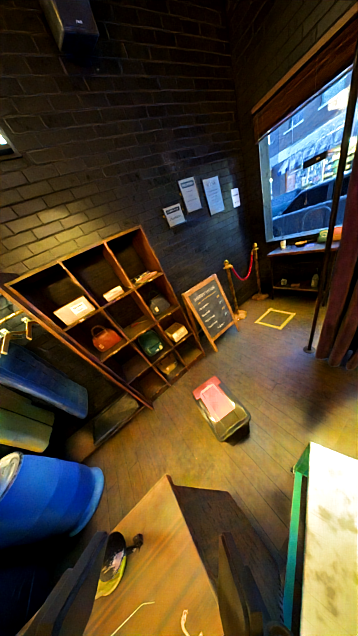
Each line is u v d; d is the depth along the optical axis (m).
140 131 1.167
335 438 0.977
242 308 2.683
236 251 2.284
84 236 1.200
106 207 1.217
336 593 0.286
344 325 1.033
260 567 0.521
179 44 1.107
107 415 1.741
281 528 0.782
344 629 0.258
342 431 0.990
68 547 1.028
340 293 0.953
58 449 1.600
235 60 1.333
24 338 1.187
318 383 1.283
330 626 0.264
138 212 1.366
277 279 2.544
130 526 0.378
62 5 0.652
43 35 0.772
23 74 0.781
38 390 0.973
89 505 1.134
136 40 0.975
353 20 0.880
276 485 0.916
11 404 1.121
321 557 0.322
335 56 0.971
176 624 0.252
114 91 1.006
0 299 1.036
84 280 1.294
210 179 1.648
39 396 0.976
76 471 1.149
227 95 1.444
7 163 0.859
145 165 1.268
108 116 1.034
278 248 2.125
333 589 0.290
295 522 0.670
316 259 1.925
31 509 0.836
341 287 0.926
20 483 0.836
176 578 0.291
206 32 1.173
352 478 0.393
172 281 1.825
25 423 1.122
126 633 0.261
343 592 0.284
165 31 1.037
